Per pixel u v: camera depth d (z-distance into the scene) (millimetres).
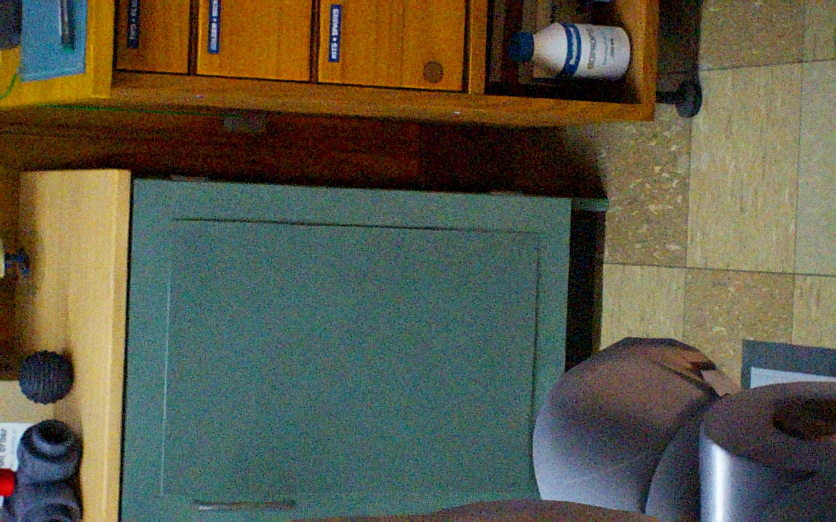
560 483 196
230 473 2825
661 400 191
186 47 2574
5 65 2813
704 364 200
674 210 2901
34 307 3041
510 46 2805
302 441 2861
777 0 2711
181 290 2795
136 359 2778
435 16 2691
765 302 2715
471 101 2712
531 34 2795
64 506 2817
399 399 2910
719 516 180
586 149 3104
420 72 2685
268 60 2612
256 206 2833
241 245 2823
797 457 177
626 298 2999
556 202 2993
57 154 3146
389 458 2907
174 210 2792
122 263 2764
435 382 2929
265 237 2835
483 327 2953
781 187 2692
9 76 2796
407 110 2776
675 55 2909
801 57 2664
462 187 3366
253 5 2603
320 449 2870
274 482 2848
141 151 3191
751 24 2758
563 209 2997
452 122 3034
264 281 2836
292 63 2623
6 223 3121
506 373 2968
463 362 2943
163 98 2716
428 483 2929
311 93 2633
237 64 2598
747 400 187
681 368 195
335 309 2873
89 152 3163
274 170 3268
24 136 3127
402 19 2675
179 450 2799
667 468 187
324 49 2638
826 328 2605
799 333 2652
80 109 3157
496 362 2962
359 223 2886
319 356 2867
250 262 2828
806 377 2627
